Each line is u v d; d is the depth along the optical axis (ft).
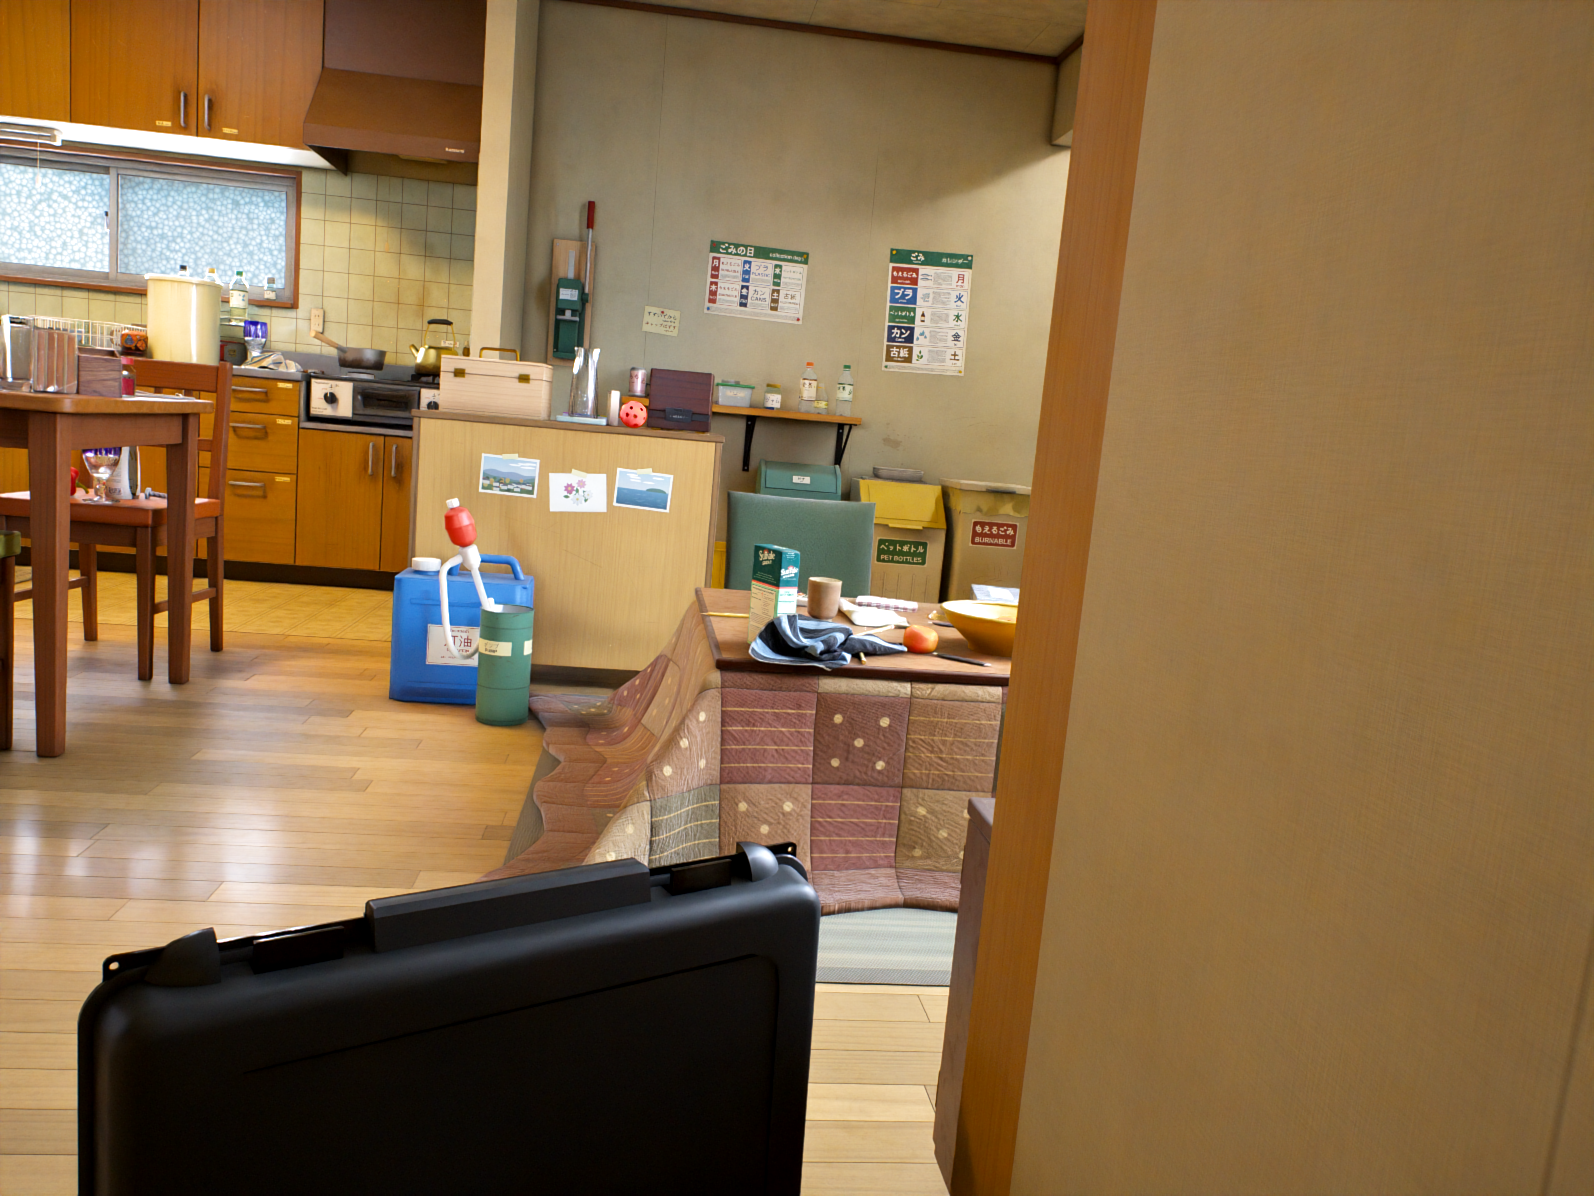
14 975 4.835
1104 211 2.031
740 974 2.728
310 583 14.828
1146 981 1.663
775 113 16.101
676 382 10.480
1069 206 2.211
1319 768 1.281
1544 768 0.965
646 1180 2.649
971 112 16.392
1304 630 1.328
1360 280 1.268
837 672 6.350
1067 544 2.097
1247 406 1.492
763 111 16.079
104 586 13.510
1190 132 1.713
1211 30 1.668
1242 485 1.491
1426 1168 1.071
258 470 14.333
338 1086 2.204
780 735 6.339
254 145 14.395
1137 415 1.831
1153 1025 1.632
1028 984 2.139
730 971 2.710
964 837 6.525
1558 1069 0.929
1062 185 16.686
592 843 6.670
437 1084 2.320
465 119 14.099
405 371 16.015
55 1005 4.637
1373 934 1.169
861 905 6.198
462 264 15.928
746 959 2.733
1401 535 1.169
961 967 3.728
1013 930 2.241
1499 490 1.038
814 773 6.385
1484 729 1.036
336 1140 2.215
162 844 6.304
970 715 6.443
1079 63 15.576
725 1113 2.757
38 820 6.485
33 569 7.324
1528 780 0.981
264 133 14.309
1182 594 1.636
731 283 16.374
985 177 16.549
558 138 15.836
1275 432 1.420
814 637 6.648
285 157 14.992
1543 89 1.019
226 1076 2.079
